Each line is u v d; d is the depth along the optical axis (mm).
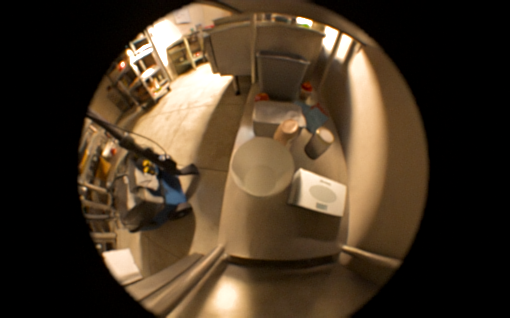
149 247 438
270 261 453
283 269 306
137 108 1229
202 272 144
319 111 502
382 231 150
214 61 556
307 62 316
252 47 392
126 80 685
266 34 338
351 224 323
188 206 476
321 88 575
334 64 378
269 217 348
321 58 498
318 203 296
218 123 791
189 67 1654
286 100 565
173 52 918
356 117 337
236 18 227
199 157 687
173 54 1024
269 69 382
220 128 770
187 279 101
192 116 851
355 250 205
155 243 461
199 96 982
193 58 1284
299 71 358
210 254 225
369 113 248
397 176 137
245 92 947
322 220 331
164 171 426
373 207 226
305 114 504
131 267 267
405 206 86
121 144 166
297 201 302
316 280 198
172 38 699
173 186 454
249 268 309
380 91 150
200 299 108
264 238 322
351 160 398
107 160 572
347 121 412
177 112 906
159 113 959
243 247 311
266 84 476
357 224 287
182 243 483
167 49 797
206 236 509
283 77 414
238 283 208
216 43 400
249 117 510
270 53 399
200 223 536
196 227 526
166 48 766
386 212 159
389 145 171
